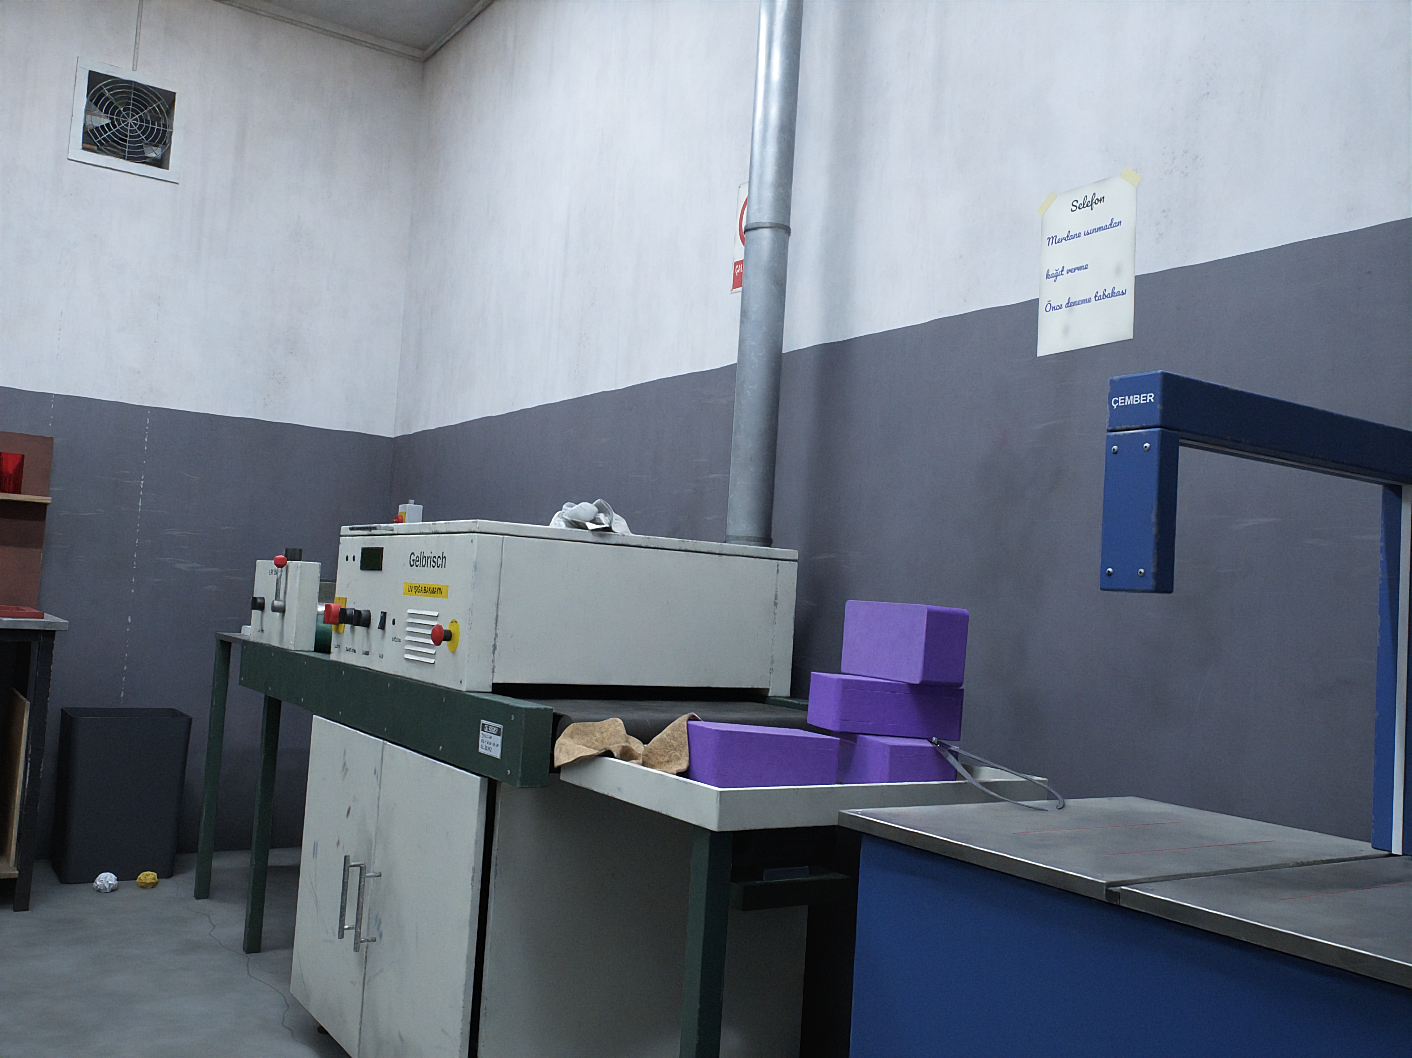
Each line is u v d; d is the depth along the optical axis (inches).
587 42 157.63
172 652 185.65
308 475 197.08
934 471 98.86
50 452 175.90
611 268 146.94
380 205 204.26
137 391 183.69
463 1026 84.83
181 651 186.33
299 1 193.78
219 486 189.73
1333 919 46.88
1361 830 68.57
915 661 80.44
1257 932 45.50
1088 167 88.62
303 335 197.06
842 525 107.67
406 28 200.80
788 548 113.74
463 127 190.84
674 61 138.91
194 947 139.90
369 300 202.97
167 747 170.06
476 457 175.36
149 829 168.91
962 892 58.65
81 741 164.30
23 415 175.55
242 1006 121.84
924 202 102.62
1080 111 89.69
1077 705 85.26
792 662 111.77
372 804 102.80
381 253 204.20
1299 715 72.09
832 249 112.25
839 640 106.65
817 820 69.08
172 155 186.49
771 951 98.76
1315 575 72.04
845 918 102.90
